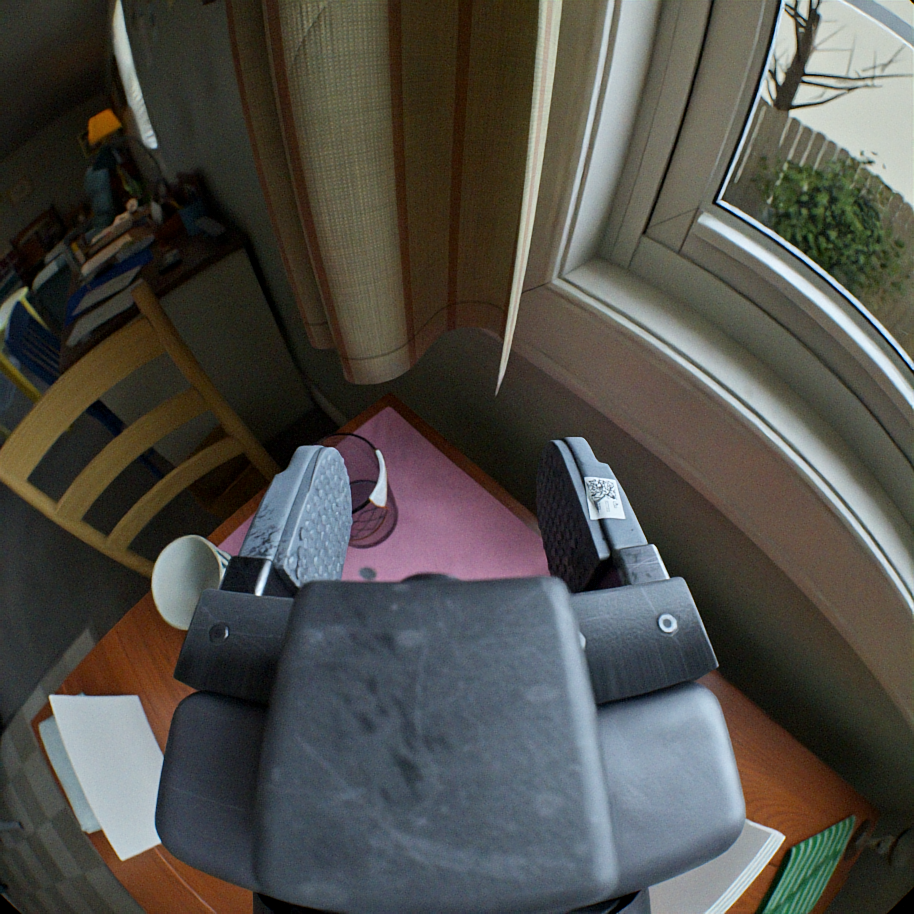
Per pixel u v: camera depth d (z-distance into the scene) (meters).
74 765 0.095
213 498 1.009
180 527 1.064
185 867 0.123
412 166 0.130
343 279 0.158
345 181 0.116
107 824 0.077
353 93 0.086
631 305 0.234
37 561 0.887
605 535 0.074
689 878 0.102
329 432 1.285
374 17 0.062
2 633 0.640
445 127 0.129
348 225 0.134
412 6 0.065
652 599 0.054
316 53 0.067
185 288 0.670
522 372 0.362
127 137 0.575
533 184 0.120
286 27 0.055
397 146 0.115
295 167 0.107
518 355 0.349
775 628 0.269
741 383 0.200
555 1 0.054
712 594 0.333
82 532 0.382
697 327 0.227
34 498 0.291
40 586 0.833
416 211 0.153
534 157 0.108
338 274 0.154
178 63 0.348
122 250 0.710
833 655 0.203
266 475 0.649
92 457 1.190
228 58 0.271
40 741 0.144
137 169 2.452
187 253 0.676
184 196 0.708
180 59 0.332
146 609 0.287
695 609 0.051
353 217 0.131
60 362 0.495
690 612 0.050
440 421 0.602
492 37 0.092
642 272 0.254
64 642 0.745
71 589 0.867
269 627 0.051
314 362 1.014
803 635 0.235
